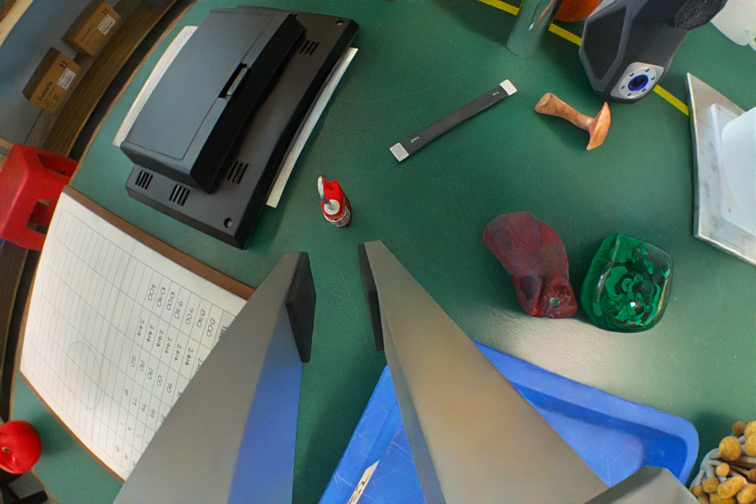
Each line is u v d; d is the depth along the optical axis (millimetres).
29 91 782
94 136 214
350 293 189
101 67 982
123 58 982
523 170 202
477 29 224
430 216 197
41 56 829
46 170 618
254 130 184
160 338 179
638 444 165
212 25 181
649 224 195
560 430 170
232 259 193
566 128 208
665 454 149
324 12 229
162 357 177
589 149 200
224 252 194
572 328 184
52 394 168
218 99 167
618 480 161
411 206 198
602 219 196
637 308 154
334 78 215
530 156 204
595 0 188
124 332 179
